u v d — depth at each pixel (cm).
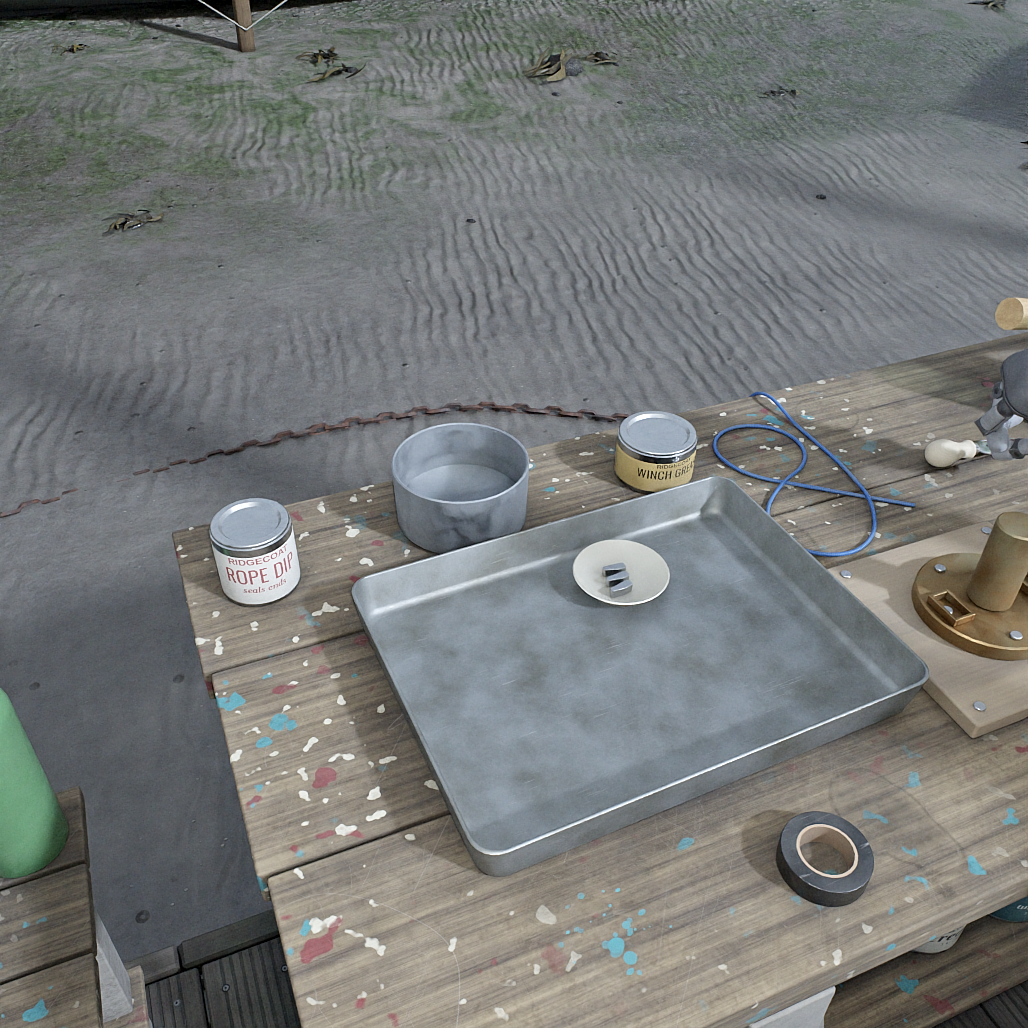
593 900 66.8
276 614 88.2
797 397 118.1
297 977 62.5
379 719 78.9
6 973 90.5
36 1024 86.9
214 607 88.8
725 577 92.1
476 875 68.2
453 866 68.7
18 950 92.2
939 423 113.9
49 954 91.9
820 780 74.7
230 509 88.3
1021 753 76.9
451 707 79.4
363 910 66.1
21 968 90.9
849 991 114.6
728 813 72.3
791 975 62.9
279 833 70.6
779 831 71.2
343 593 90.4
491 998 61.6
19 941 92.9
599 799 72.7
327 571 92.8
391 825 71.2
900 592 88.6
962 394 119.0
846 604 85.1
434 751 76.0
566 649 84.6
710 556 94.4
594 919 65.7
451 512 90.6
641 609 88.6
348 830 70.9
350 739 77.3
